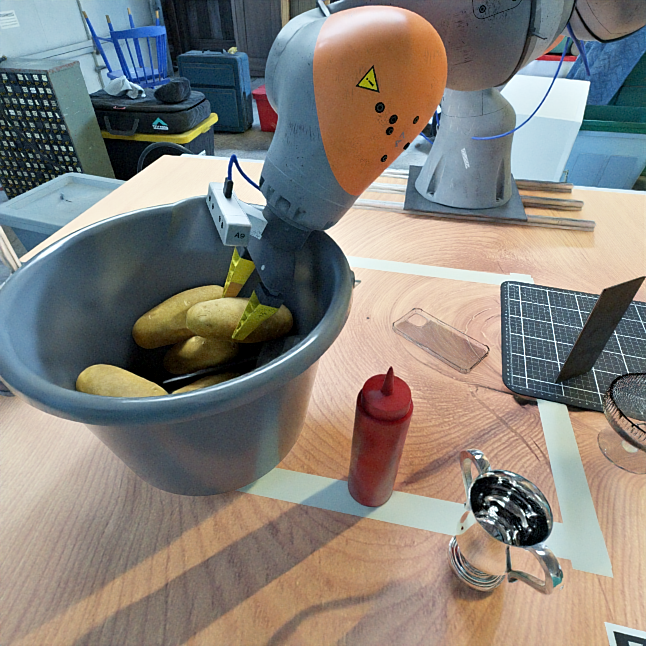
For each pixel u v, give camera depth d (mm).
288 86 380
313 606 419
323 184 402
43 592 428
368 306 779
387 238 966
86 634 402
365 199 1074
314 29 368
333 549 460
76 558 453
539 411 599
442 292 811
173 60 6050
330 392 625
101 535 471
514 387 629
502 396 620
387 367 663
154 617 412
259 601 423
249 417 380
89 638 400
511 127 952
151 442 371
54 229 1668
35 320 429
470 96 904
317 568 445
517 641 398
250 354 663
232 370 581
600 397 615
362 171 399
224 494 507
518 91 1924
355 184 411
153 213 538
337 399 615
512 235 977
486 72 439
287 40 390
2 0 3394
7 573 442
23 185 2592
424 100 369
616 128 2547
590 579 438
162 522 481
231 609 417
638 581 436
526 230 995
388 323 743
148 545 463
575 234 981
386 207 1063
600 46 2811
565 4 413
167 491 482
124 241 532
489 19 397
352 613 415
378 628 406
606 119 2833
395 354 685
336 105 359
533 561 451
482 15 397
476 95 902
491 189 1002
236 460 432
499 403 610
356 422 418
